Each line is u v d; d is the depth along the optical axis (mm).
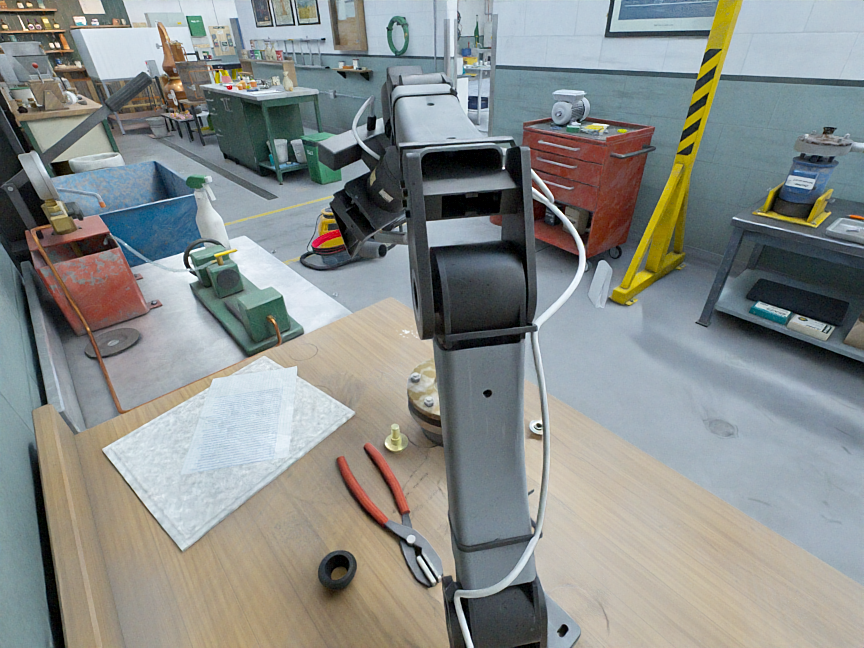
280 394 741
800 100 2316
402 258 3258
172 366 980
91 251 1272
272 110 5020
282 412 706
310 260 3270
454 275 277
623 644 435
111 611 452
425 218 267
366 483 597
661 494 572
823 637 435
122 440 667
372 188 567
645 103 2885
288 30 7056
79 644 386
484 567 328
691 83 2651
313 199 4465
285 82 4641
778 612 455
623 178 2722
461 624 321
